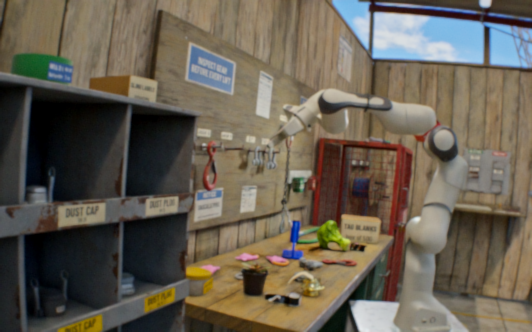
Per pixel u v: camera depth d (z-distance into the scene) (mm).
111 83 1033
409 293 1436
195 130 1109
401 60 4649
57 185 965
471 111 4333
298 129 1487
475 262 4309
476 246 4309
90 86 1073
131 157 1193
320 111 1503
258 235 2311
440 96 4474
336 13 3316
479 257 4292
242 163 1987
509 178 4162
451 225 4429
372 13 4779
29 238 976
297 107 1586
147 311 965
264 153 2187
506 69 4154
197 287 1317
